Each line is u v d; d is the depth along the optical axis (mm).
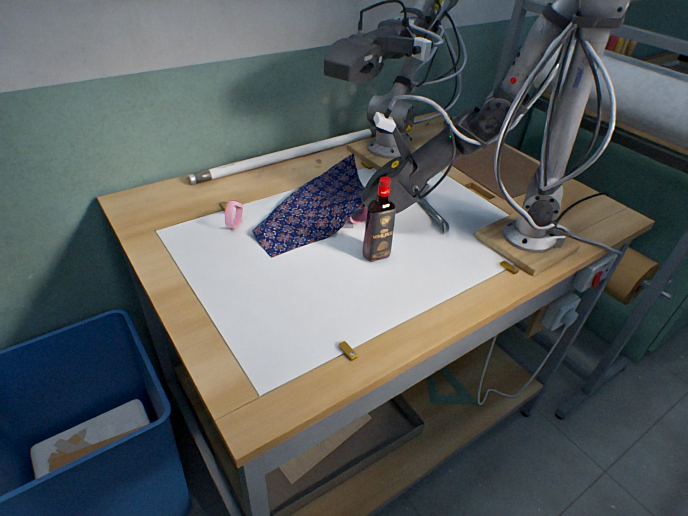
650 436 1627
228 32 1035
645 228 1098
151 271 884
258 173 1180
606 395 1747
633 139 1454
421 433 1368
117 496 1092
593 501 1445
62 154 980
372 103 1201
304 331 792
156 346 1364
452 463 1514
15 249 1035
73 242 1102
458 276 921
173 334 772
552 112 780
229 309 821
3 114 882
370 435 1353
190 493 1399
